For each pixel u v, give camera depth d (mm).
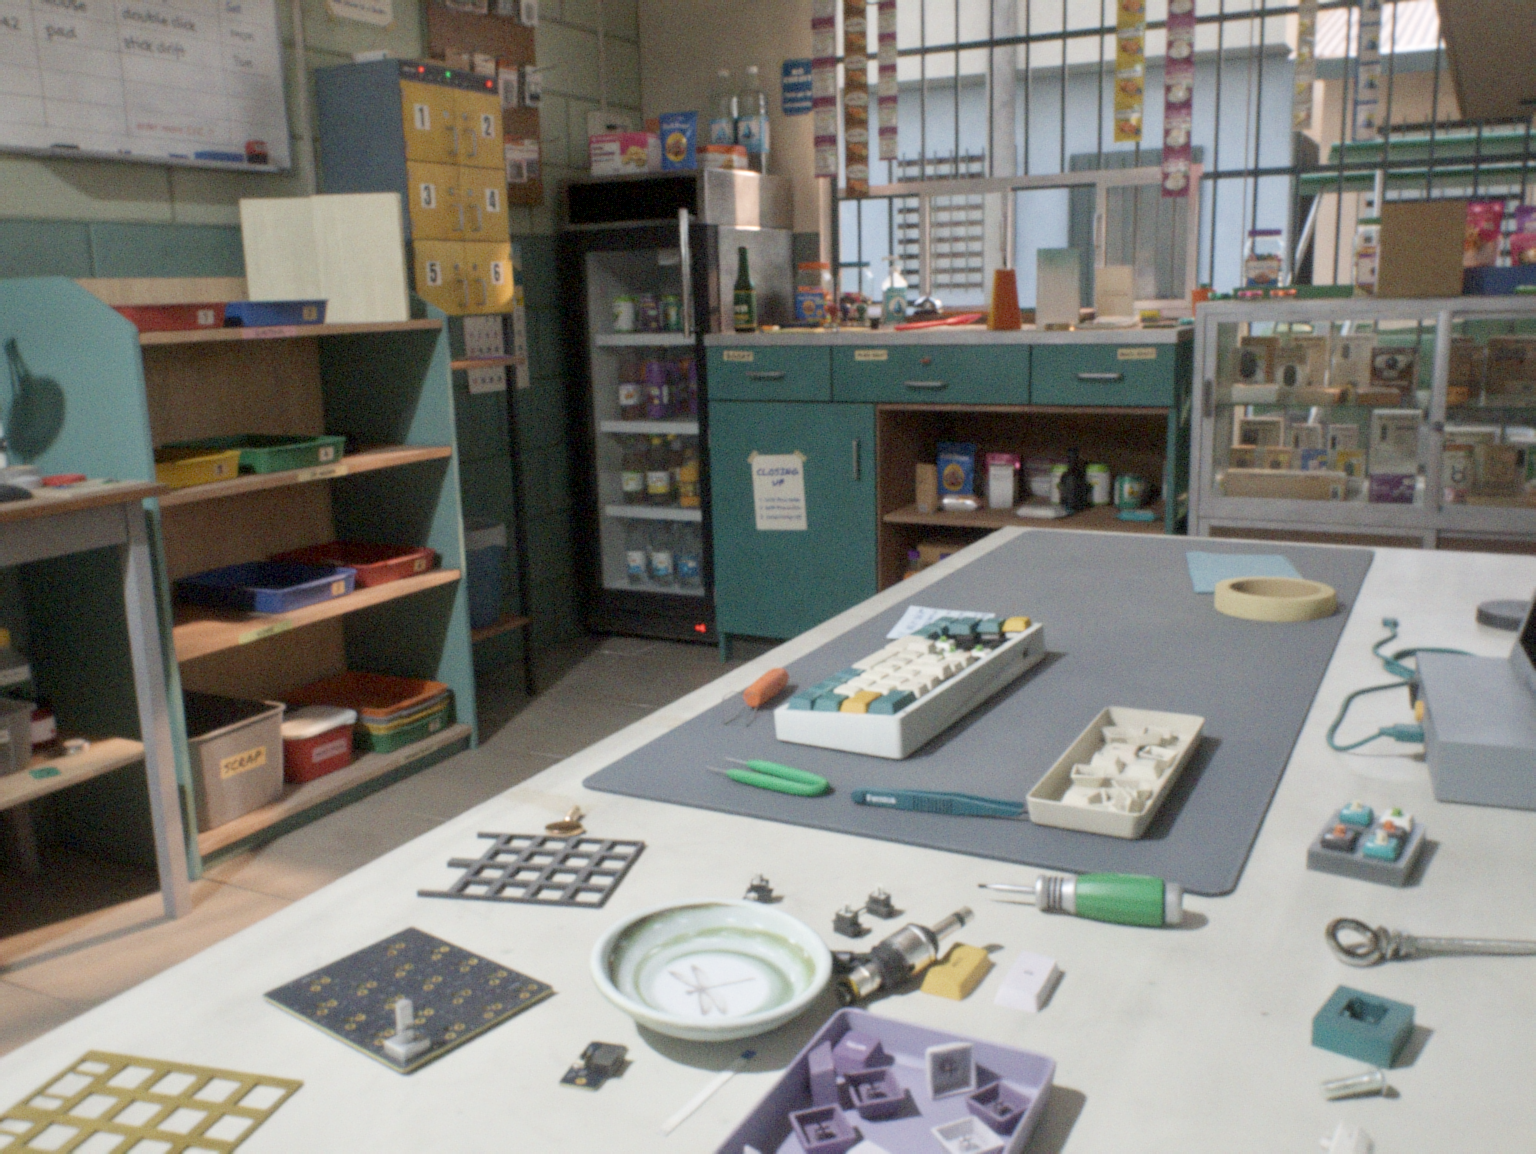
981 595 1255
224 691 2975
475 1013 547
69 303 2340
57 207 2569
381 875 689
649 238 3748
